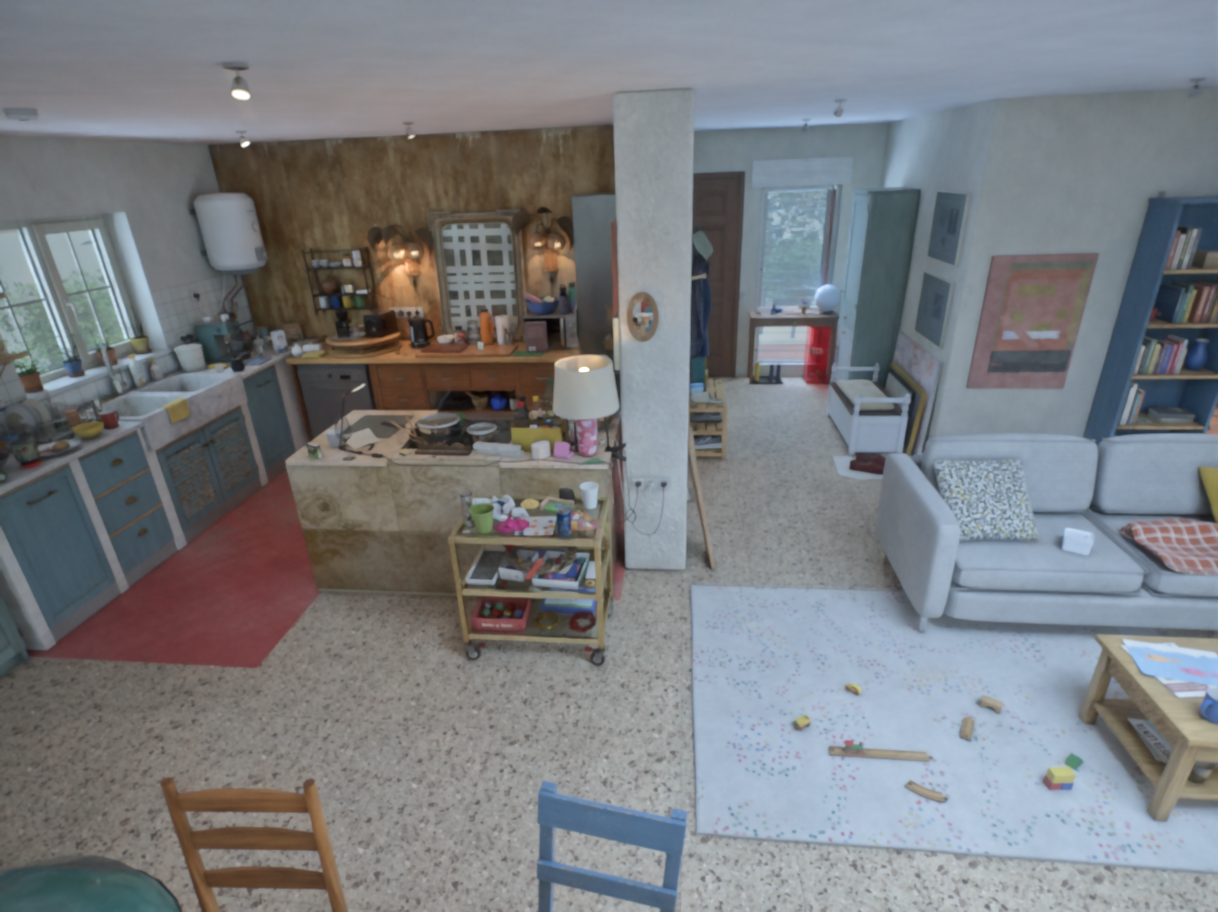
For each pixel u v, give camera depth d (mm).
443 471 3485
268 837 1596
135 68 1903
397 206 5491
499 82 2503
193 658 3402
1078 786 2513
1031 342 4706
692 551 4164
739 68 2399
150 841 2456
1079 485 3427
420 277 5716
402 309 5839
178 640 3542
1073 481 3421
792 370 7477
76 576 3676
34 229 4171
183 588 4000
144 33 1481
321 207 5563
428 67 2096
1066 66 2728
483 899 2212
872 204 5552
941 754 2671
